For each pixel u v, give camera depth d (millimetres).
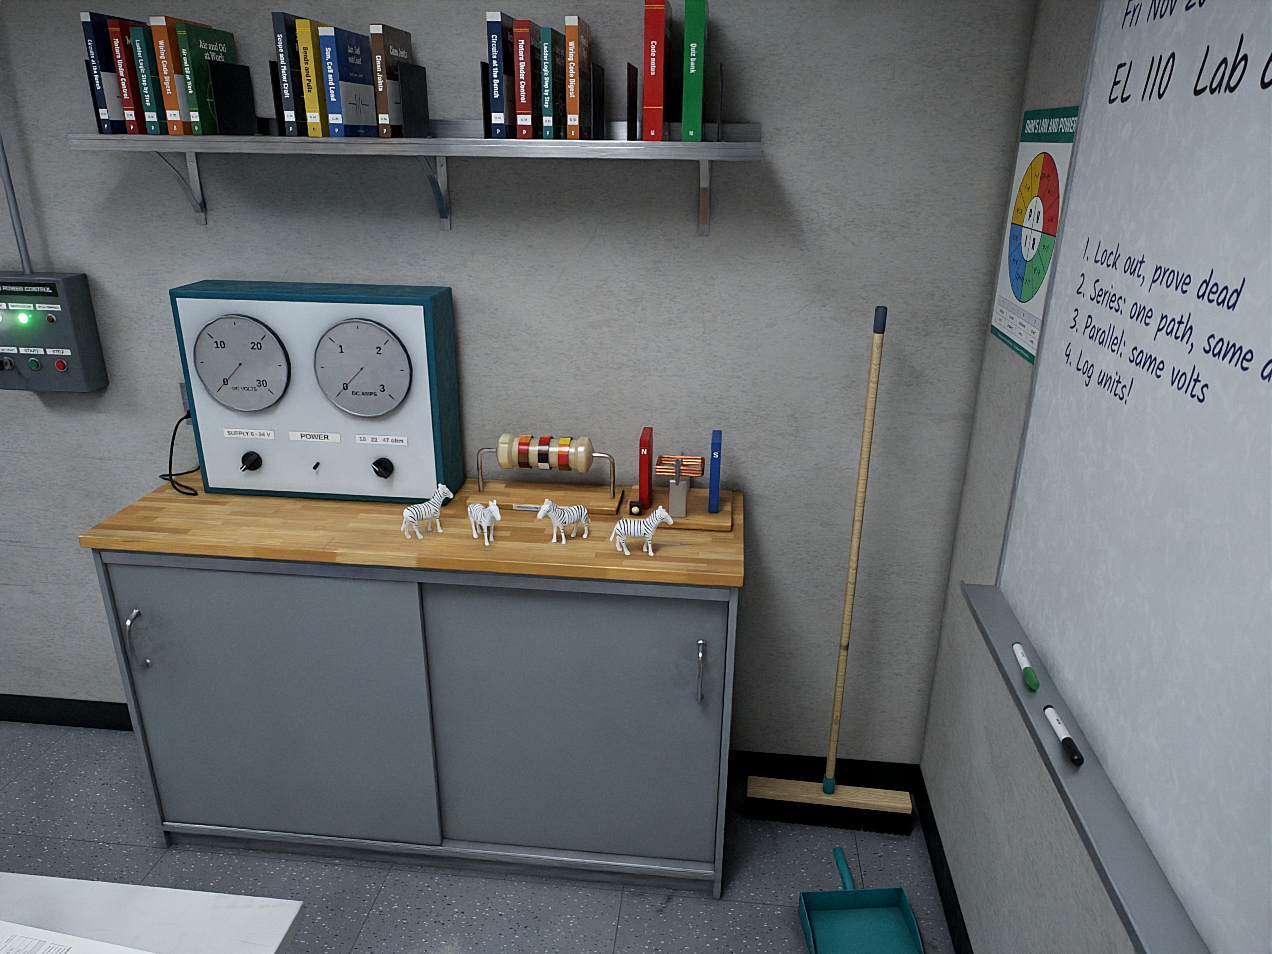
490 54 1812
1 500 2588
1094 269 1473
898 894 2208
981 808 1978
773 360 2202
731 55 1968
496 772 2220
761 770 2644
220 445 2217
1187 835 1103
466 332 2259
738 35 1952
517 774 2215
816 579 2404
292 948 2093
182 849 2377
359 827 2297
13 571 2674
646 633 2030
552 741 2167
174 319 2113
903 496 2294
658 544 2024
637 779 2181
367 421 2152
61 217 2262
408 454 2172
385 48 1846
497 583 1985
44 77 2141
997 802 1871
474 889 2263
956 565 2285
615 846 2265
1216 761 1048
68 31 2097
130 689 2199
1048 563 1613
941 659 2389
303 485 2233
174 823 2351
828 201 2056
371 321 2048
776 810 2490
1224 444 1064
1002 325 1992
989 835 1913
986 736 1967
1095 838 1212
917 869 2343
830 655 2484
